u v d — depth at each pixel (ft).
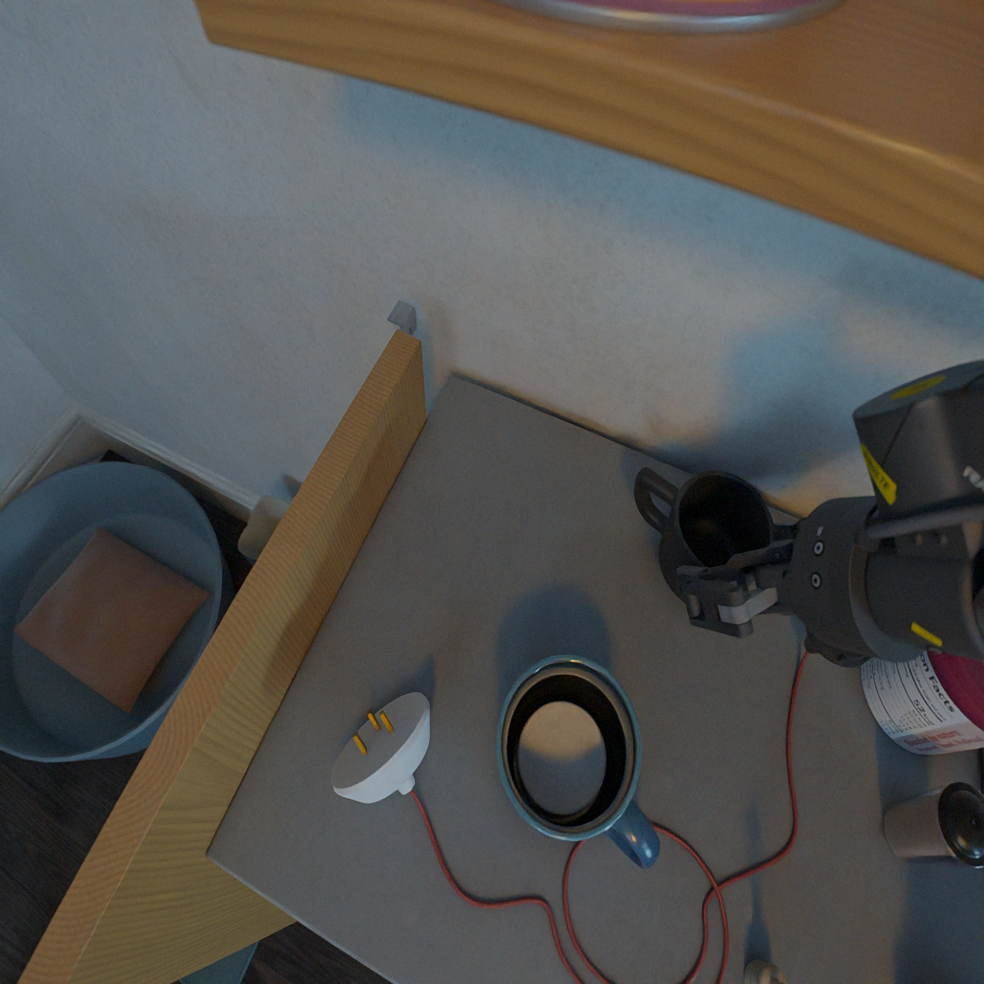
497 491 1.665
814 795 1.292
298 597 1.281
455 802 1.277
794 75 0.438
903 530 0.717
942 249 0.438
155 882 1.037
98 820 3.500
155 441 4.236
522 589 1.524
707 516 1.565
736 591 1.014
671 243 1.263
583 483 1.684
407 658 1.430
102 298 2.781
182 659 3.968
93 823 3.490
